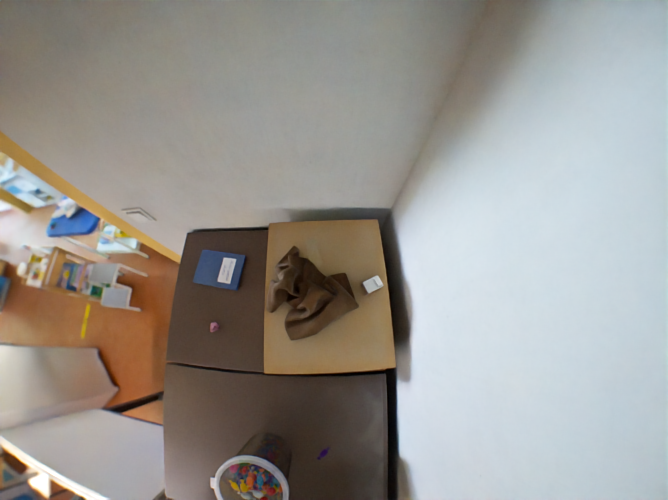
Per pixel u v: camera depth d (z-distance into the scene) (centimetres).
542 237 13.7
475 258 23.0
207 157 36.8
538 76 11.1
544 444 10.1
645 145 5.3
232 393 46.4
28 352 87.0
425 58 20.7
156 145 32.1
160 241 73.5
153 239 71.9
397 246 51.9
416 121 30.3
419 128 31.6
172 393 45.3
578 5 5.8
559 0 6.8
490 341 19.4
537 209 14.0
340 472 38.9
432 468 25.6
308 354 41.0
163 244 76.4
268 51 20.4
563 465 7.9
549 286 12.9
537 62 10.8
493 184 19.3
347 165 40.9
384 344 41.7
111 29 13.5
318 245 50.2
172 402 44.3
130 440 60.4
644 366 5.2
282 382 47.9
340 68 22.9
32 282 104.6
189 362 48.9
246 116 29.4
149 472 45.0
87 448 45.2
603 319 8.3
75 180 36.0
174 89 23.1
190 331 52.1
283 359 40.6
